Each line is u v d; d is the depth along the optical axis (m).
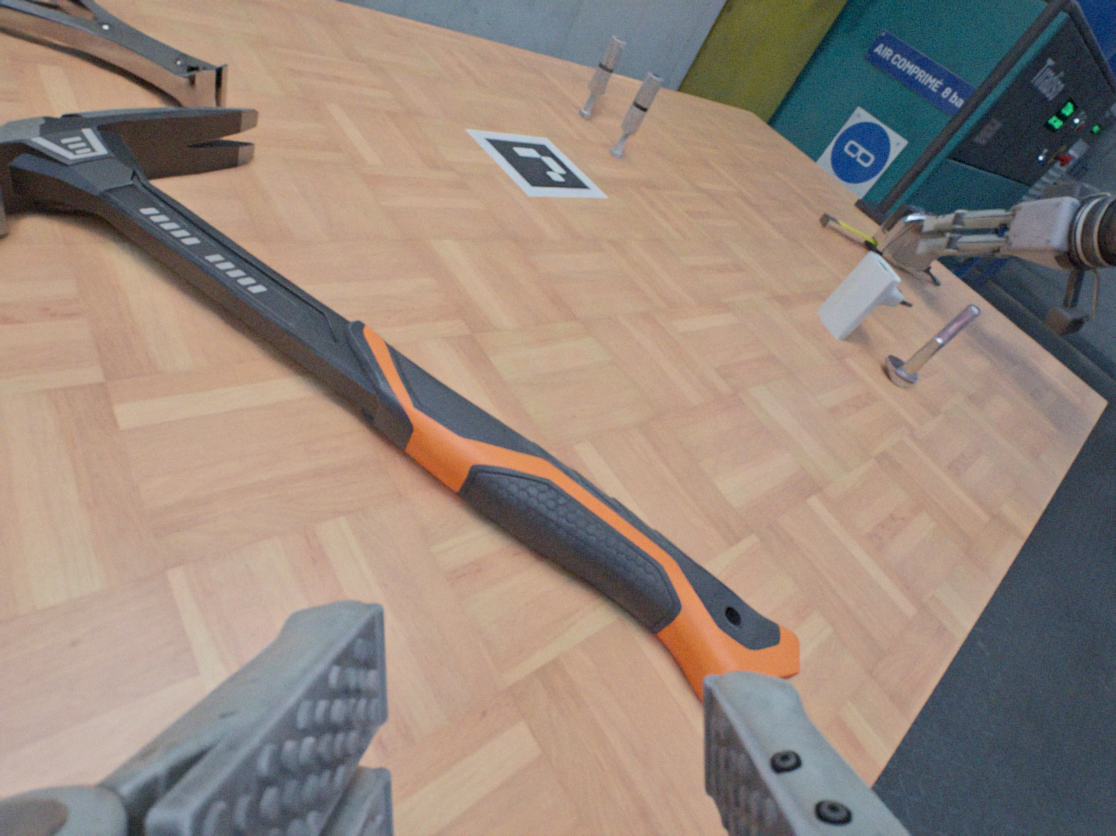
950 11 1.137
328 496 0.214
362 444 0.235
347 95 0.433
